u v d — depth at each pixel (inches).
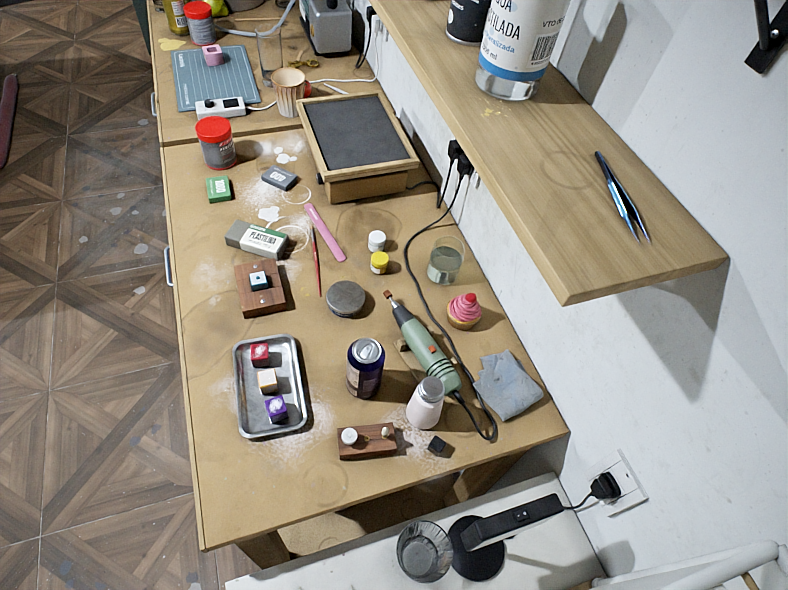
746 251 18.40
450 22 26.67
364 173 40.31
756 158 17.31
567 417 32.73
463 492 47.98
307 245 40.22
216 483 28.93
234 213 41.69
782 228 16.96
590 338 28.60
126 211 85.83
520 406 32.42
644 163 22.15
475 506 33.76
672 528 25.29
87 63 111.29
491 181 20.76
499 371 34.42
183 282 37.15
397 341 35.19
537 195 20.14
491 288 39.07
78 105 102.13
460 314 35.25
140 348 70.64
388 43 50.12
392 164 40.56
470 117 22.98
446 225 42.75
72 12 124.05
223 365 33.40
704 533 23.27
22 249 79.33
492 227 37.20
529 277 33.64
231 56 55.63
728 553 20.36
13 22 119.32
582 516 33.48
